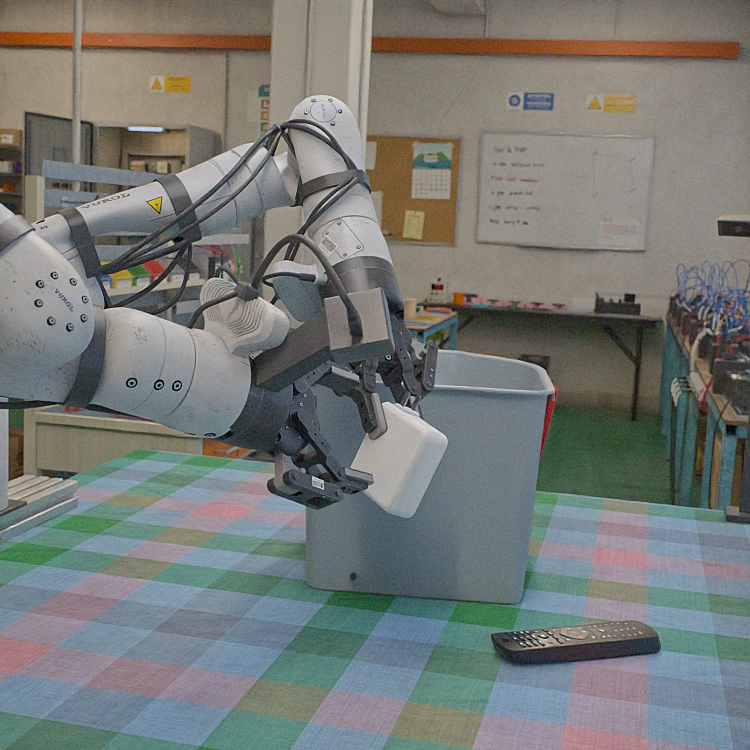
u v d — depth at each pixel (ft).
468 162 27.775
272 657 3.654
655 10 26.318
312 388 4.152
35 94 30.159
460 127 27.706
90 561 4.542
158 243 3.325
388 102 28.028
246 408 2.576
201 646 3.715
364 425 3.167
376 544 4.263
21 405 2.390
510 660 3.667
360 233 3.394
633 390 27.292
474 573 4.252
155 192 3.413
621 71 26.671
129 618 3.935
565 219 27.385
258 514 5.381
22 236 2.166
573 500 5.980
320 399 4.148
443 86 27.668
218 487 5.868
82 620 3.893
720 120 26.313
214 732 3.107
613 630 3.859
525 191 27.514
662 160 26.727
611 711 3.375
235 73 28.824
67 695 3.293
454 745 3.103
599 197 27.133
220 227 3.527
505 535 4.203
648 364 27.431
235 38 28.450
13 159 30.329
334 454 4.193
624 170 26.917
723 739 3.225
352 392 3.192
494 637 3.738
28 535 4.852
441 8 26.558
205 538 4.942
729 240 26.621
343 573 4.305
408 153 28.044
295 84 15.070
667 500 18.543
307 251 15.340
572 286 27.598
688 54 26.050
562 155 27.200
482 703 3.385
